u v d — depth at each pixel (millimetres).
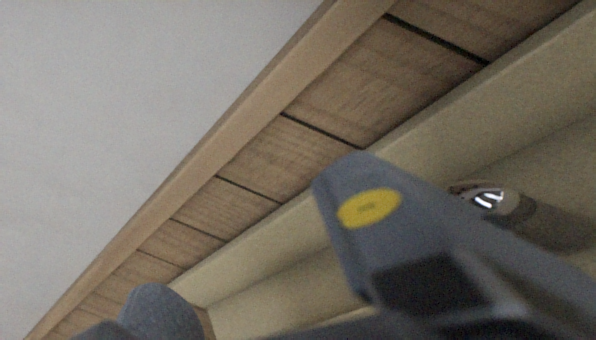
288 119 278
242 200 352
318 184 65
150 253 461
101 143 354
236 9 237
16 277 635
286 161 306
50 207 454
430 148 248
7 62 314
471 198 198
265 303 394
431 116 235
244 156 314
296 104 268
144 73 288
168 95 296
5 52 307
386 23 217
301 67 236
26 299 697
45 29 282
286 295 371
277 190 332
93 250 502
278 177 321
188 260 450
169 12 249
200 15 246
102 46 280
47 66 306
